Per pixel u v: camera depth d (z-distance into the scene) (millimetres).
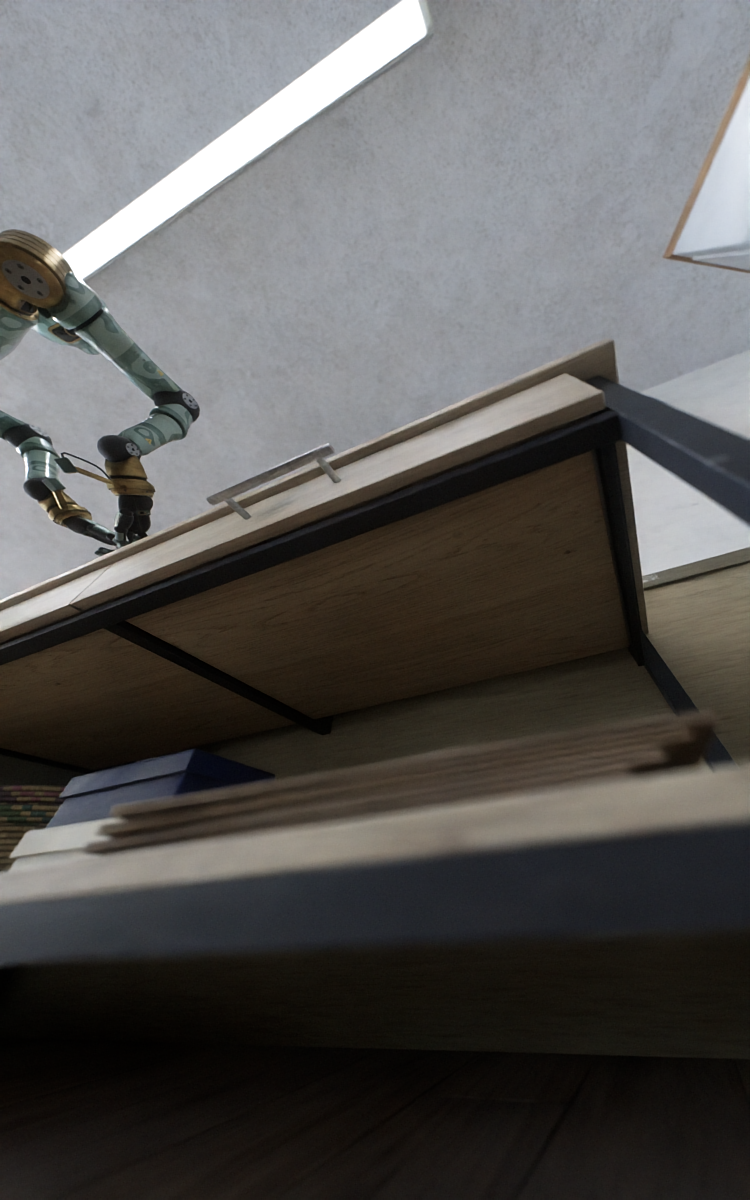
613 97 1153
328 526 430
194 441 1888
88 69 1075
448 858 137
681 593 900
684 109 1176
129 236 1297
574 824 130
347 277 1442
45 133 1155
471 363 1682
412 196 1290
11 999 806
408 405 1805
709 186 336
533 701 844
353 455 501
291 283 1447
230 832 212
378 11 1027
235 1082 445
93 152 1187
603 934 109
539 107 1161
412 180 1262
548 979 526
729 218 313
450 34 1059
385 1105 365
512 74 1113
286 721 876
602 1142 284
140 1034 667
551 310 1549
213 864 172
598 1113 326
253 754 1055
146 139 1173
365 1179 258
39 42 1039
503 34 1062
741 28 1073
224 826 208
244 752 1074
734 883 106
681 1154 264
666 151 1240
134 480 677
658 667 726
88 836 355
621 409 350
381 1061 487
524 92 1138
